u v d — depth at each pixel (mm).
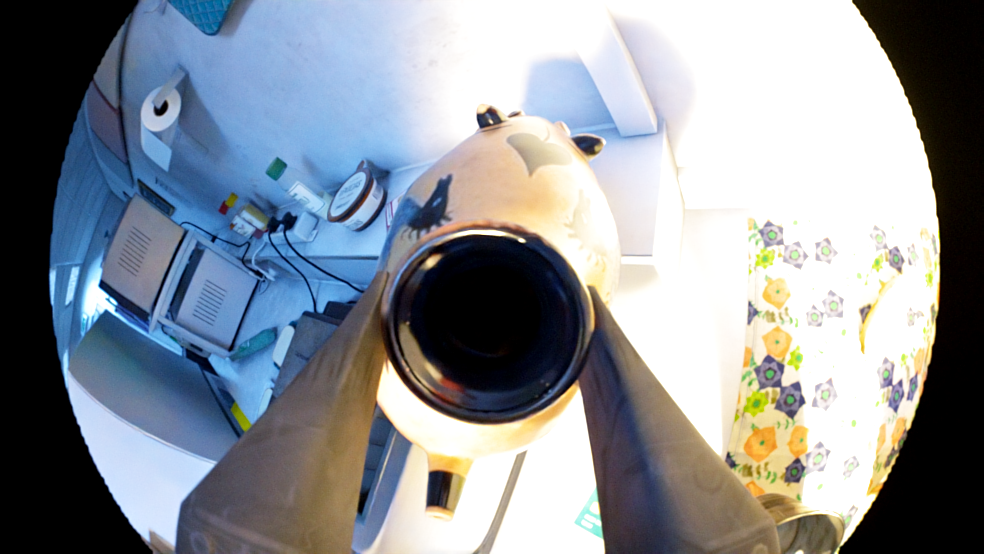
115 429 419
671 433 58
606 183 373
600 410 76
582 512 348
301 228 730
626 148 380
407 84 446
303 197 659
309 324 642
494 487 361
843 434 217
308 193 657
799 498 217
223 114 618
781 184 348
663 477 51
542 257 79
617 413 68
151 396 728
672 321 404
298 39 397
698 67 290
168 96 484
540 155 123
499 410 84
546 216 111
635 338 421
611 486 63
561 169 122
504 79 397
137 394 652
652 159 353
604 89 337
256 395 880
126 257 788
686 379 363
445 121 496
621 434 64
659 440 57
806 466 232
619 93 335
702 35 256
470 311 188
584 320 79
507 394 86
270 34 390
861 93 190
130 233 799
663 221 354
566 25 283
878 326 220
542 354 88
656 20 264
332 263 713
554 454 404
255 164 807
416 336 88
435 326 93
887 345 215
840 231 309
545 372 85
